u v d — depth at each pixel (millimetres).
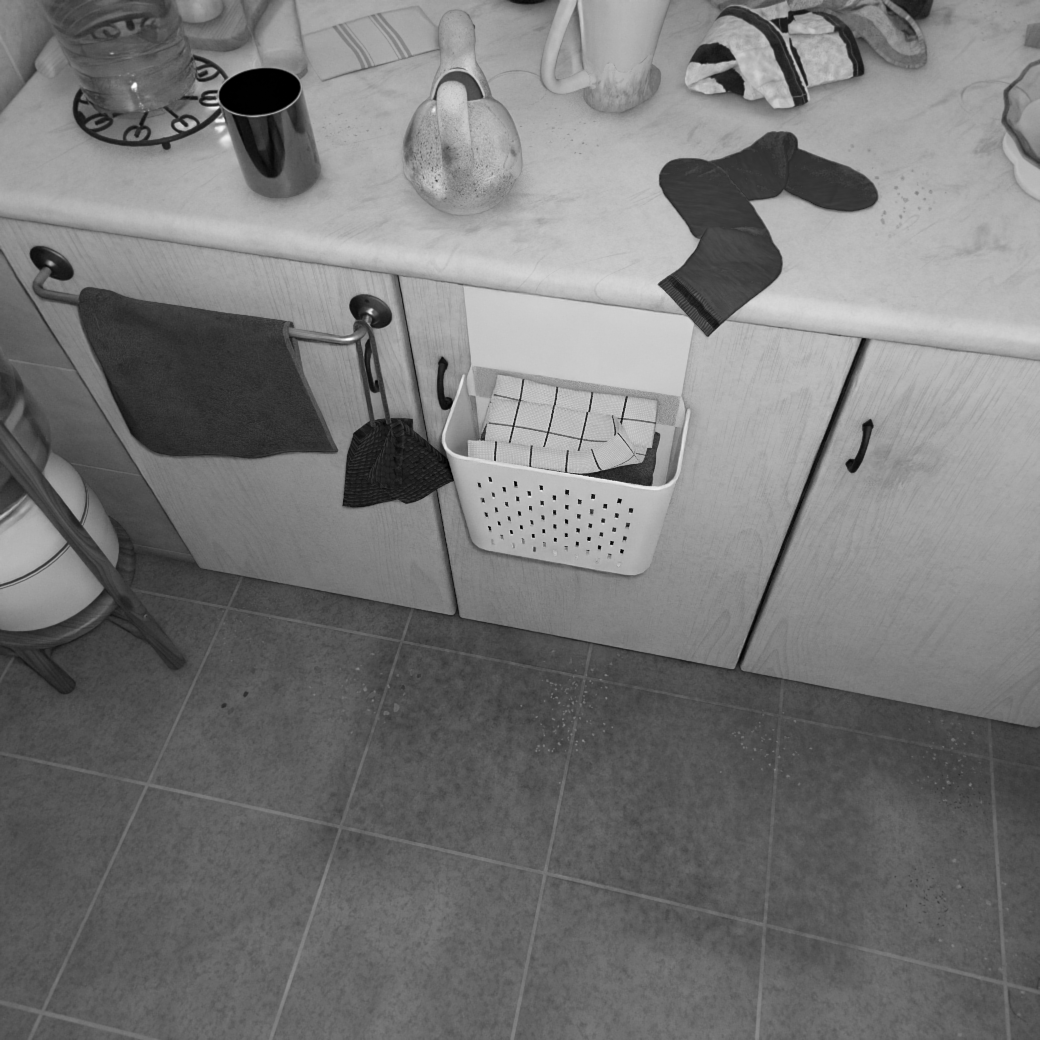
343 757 1569
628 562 1118
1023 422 945
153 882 1469
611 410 1029
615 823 1497
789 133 927
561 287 902
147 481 1444
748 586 1307
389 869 1468
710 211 931
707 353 959
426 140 884
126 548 1545
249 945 1415
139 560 1794
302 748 1579
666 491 984
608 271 893
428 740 1581
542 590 1449
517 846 1481
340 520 1411
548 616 1516
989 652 1311
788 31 1038
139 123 1019
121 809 1533
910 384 935
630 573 1143
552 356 1007
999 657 1316
